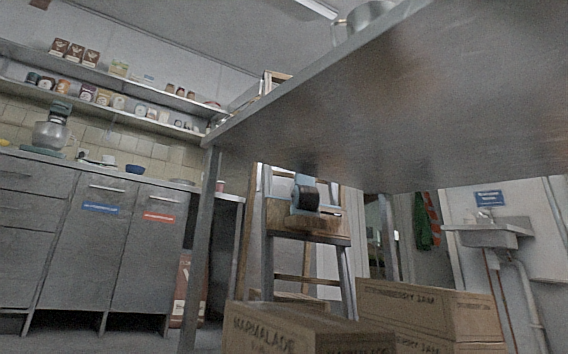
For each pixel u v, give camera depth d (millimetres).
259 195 2353
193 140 2910
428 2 456
